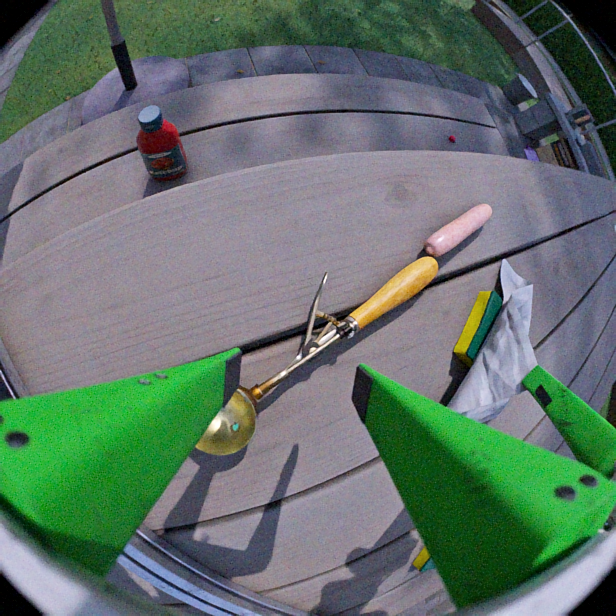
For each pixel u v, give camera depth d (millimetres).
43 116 653
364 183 239
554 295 335
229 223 208
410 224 251
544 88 1573
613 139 1842
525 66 1600
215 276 206
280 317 219
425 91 634
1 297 148
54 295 168
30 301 160
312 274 226
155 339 194
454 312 266
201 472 201
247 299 213
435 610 1358
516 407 306
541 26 1588
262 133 509
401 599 270
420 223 255
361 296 237
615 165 2046
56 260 168
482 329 248
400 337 248
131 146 436
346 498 236
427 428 61
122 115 423
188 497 197
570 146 1096
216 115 482
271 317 217
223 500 205
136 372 189
